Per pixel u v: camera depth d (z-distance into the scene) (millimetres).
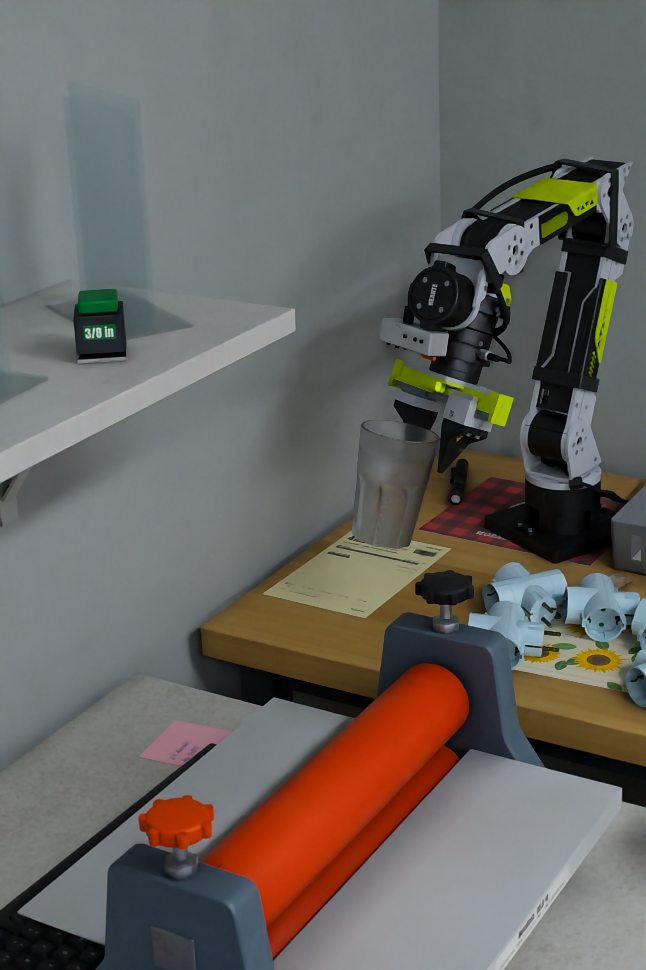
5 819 1509
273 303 1928
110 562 1729
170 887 1050
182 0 1677
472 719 1368
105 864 1241
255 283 1887
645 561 1936
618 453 2259
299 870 1138
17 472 1166
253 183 1849
